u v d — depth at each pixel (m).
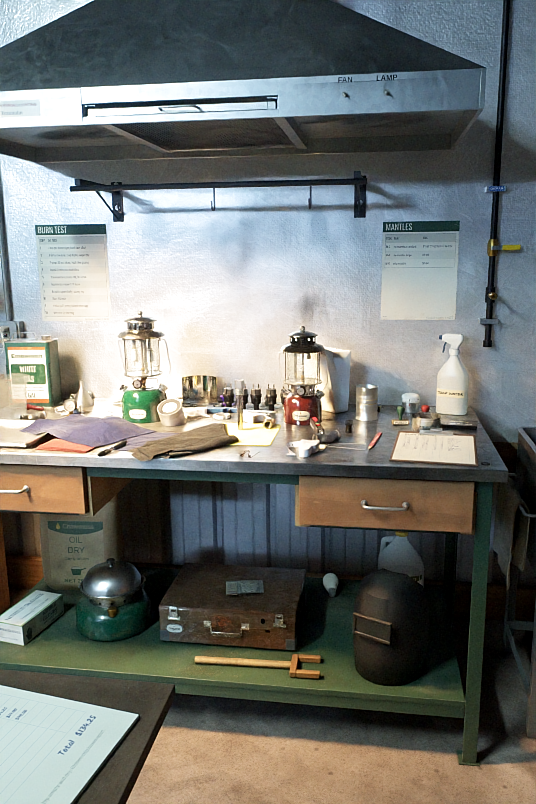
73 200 2.547
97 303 2.616
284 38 1.743
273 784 1.926
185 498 2.899
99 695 0.918
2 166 2.559
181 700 2.291
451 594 2.643
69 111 1.786
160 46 1.790
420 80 1.646
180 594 2.309
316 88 1.685
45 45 1.849
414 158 2.339
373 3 2.257
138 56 1.786
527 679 2.383
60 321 2.655
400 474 1.808
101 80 1.769
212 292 2.542
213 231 2.494
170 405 2.253
